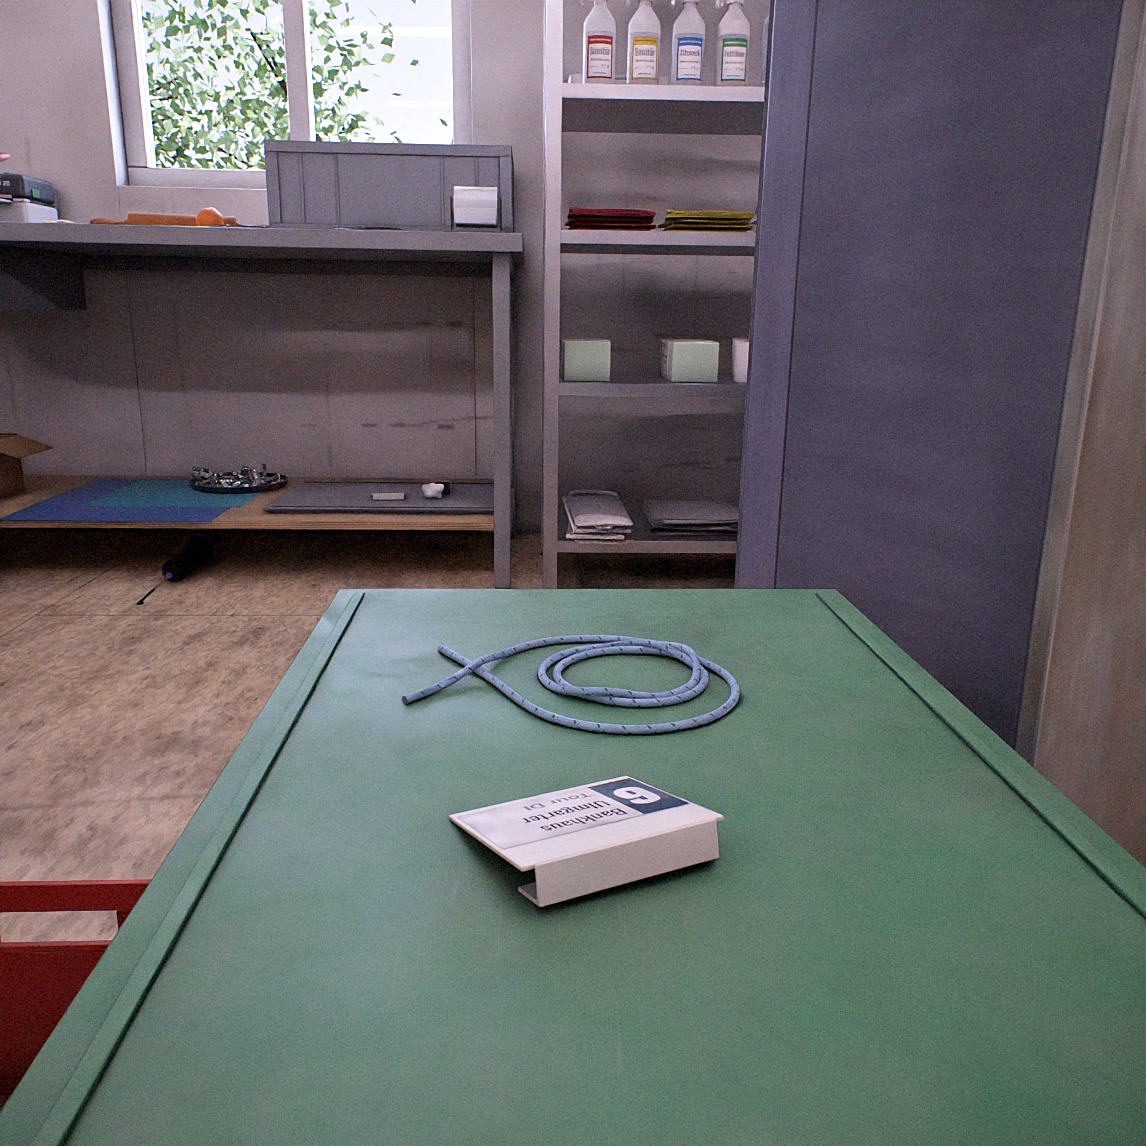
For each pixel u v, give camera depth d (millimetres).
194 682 1888
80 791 1467
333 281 2940
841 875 401
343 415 3041
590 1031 313
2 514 2459
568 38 2797
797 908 378
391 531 3139
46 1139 268
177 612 2309
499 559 2476
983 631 772
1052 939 363
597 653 643
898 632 865
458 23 2854
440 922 366
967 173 751
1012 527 737
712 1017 320
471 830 415
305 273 2856
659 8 2786
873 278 858
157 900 378
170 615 2286
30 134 2811
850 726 543
